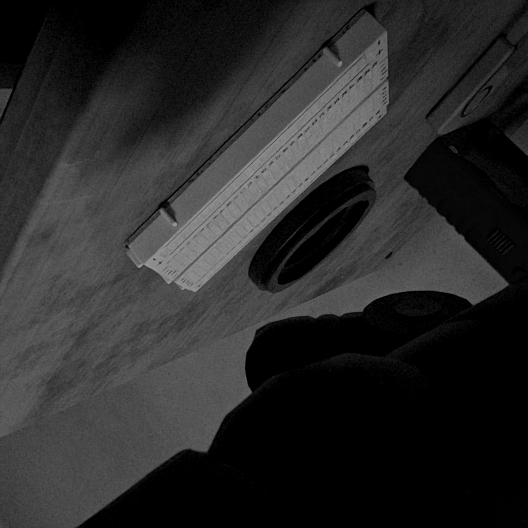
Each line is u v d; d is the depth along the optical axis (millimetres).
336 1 169
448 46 242
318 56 183
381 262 486
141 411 705
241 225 220
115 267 207
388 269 510
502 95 341
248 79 171
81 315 219
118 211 181
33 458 837
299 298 406
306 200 269
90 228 179
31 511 872
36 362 226
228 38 152
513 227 315
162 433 696
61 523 842
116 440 740
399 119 269
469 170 320
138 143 162
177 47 143
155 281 237
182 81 153
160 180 183
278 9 156
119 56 133
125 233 194
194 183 192
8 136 155
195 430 668
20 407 249
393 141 286
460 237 473
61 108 144
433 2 205
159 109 156
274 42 165
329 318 99
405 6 196
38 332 208
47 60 142
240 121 186
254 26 155
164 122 162
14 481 875
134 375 311
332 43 182
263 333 101
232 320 346
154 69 143
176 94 156
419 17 207
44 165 151
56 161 149
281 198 225
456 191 325
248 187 201
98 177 162
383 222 392
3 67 371
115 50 132
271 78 178
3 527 921
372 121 228
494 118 368
